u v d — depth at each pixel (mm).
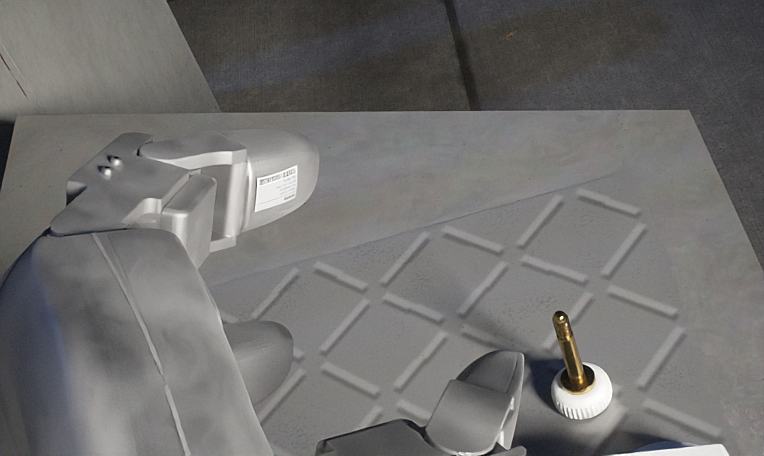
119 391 195
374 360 520
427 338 520
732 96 1786
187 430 195
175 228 257
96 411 192
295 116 660
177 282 220
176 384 200
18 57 860
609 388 466
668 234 523
